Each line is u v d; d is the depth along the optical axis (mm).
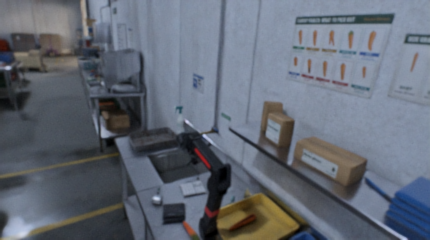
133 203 2304
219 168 922
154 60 3160
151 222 1248
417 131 781
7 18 13099
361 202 729
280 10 1208
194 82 2172
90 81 3846
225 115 1776
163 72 2902
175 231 1202
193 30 2071
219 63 1713
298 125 1191
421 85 756
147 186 1526
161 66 2940
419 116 771
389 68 827
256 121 1471
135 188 1501
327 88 1030
